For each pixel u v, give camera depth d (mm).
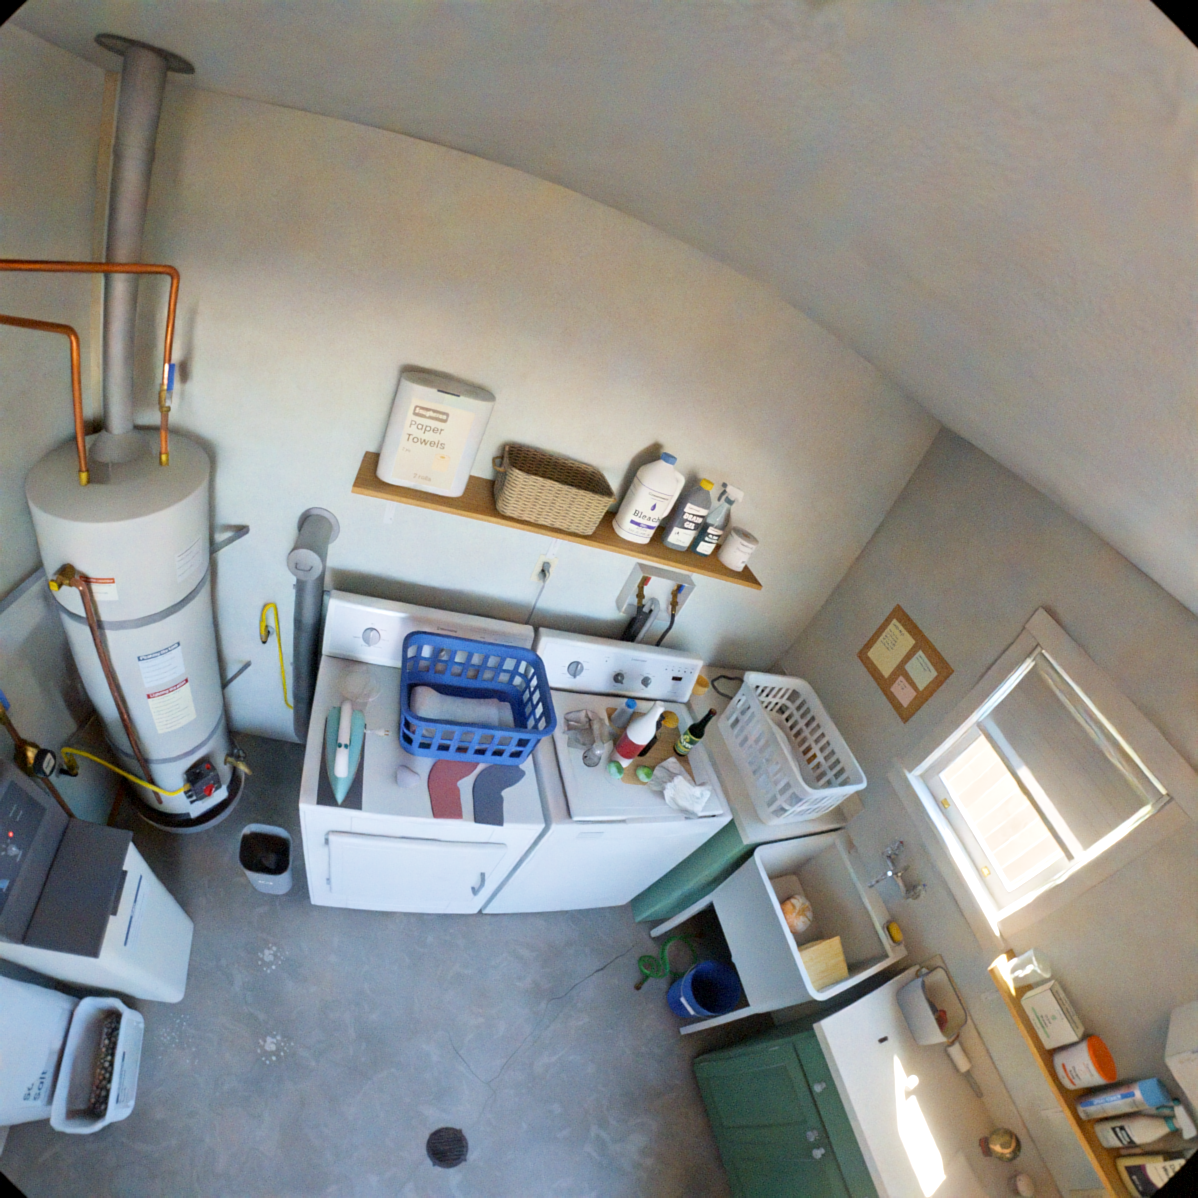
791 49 198
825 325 1324
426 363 1258
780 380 1506
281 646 1743
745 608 2162
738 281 1268
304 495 1405
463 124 658
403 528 1570
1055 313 315
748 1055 1277
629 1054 1541
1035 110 137
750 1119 1149
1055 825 1090
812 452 1715
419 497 1282
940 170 242
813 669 2258
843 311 976
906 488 1906
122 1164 620
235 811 1699
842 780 1937
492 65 376
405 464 1244
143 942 844
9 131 404
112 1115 629
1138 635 964
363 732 1315
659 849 1692
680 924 2158
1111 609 1055
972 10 108
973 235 300
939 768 1605
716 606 2112
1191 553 524
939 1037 997
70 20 309
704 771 1761
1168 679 862
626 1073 1466
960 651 1575
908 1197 656
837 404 1601
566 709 1742
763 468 1720
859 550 2101
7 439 682
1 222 474
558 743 1609
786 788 1824
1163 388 266
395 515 1533
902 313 688
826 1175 838
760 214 609
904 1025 1107
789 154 359
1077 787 1060
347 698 1413
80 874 710
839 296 858
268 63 452
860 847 1771
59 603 846
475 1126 1136
